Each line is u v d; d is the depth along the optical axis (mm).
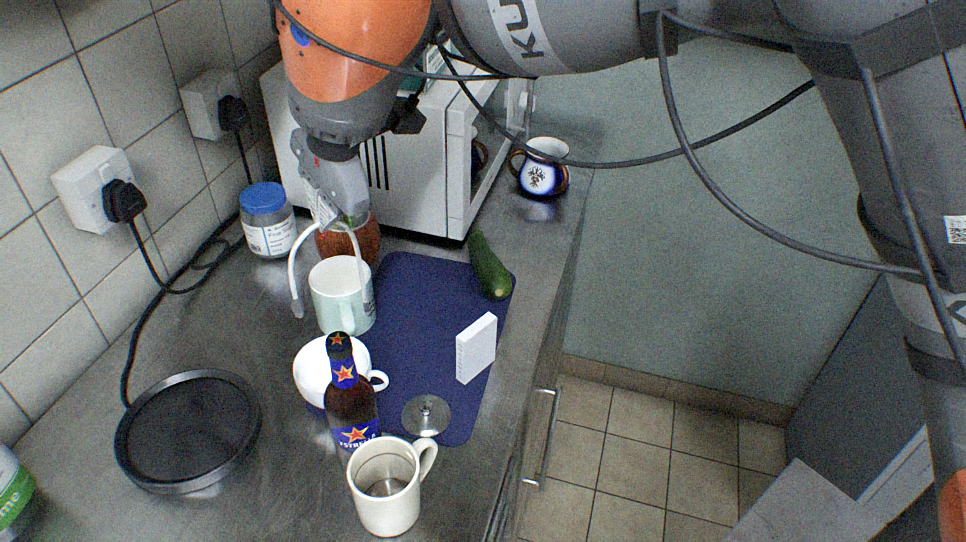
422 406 815
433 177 1023
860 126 282
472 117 981
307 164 663
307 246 1096
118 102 846
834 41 251
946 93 246
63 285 822
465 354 831
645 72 1327
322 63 495
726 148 1385
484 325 840
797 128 1309
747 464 1813
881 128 248
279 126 1047
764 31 1205
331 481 761
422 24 503
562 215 1187
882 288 1436
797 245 307
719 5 370
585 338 1916
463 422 829
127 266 929
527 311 992
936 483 383
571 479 1763
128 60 847
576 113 1436
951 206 286
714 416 1938
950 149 263
